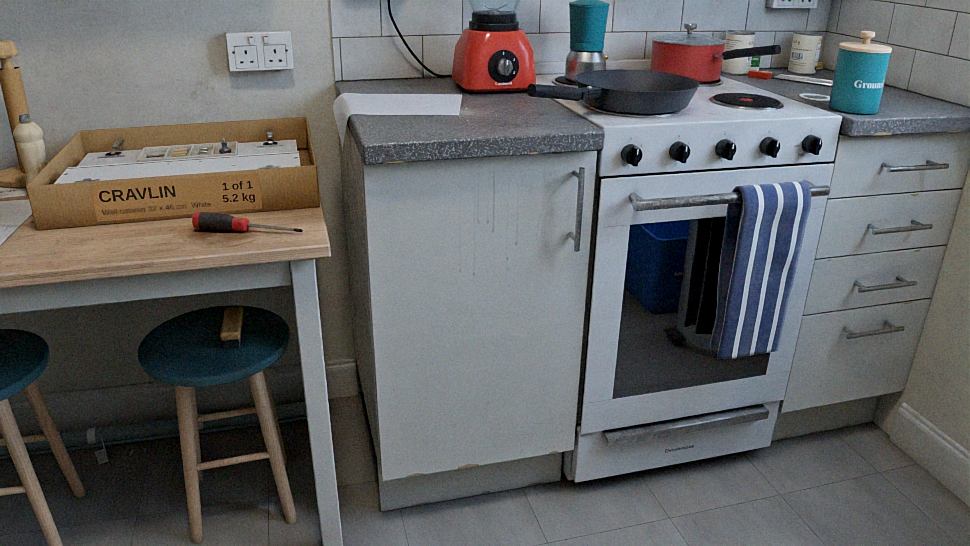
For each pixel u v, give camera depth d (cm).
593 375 162.1
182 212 137.2
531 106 155.2
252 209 140.5
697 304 196.2
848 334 174.1
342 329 208.6
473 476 175.6
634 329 179.8
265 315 166.4
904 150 160.5
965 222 170.4
